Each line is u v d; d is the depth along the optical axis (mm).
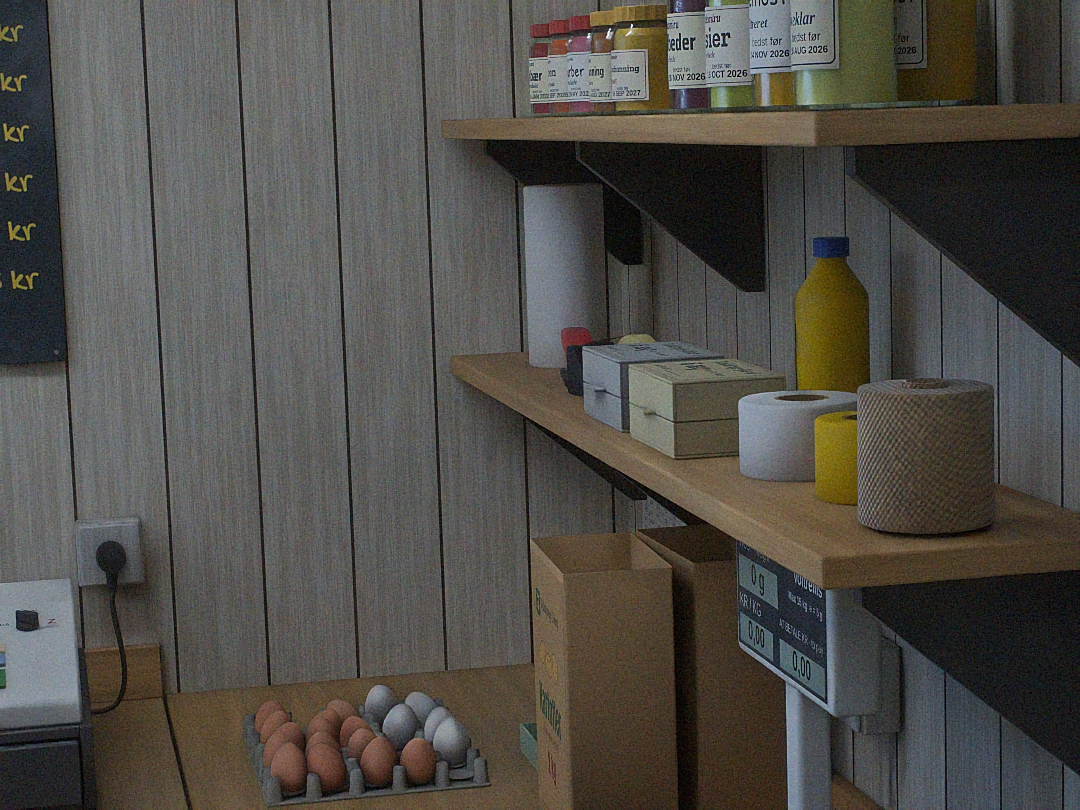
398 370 3029
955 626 1656
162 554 2990
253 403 2992
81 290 2928
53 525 2955
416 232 3012
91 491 2961
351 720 2631
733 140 1740
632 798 2251
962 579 1653
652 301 2929
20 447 2934
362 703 2928
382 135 2987
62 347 2916
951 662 1659
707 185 2437
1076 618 1676
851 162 1606
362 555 3048
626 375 2237
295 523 3023
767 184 2440
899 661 2126
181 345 2963
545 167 2917
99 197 2919
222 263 2962
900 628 1647
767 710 2282
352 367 3015
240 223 2961
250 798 2532
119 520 2936
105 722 2876
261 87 2946
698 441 2062
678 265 2799
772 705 2283
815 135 1559
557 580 2242
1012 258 1632
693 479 1949
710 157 2434
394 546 3056
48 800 2465
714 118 1785
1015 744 1887
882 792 2204
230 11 2926
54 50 2885
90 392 2945
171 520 2987
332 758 2520
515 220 3039
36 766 2458
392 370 3027
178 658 3011
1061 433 1766
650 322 2945
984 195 1622
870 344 2164
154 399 2964
